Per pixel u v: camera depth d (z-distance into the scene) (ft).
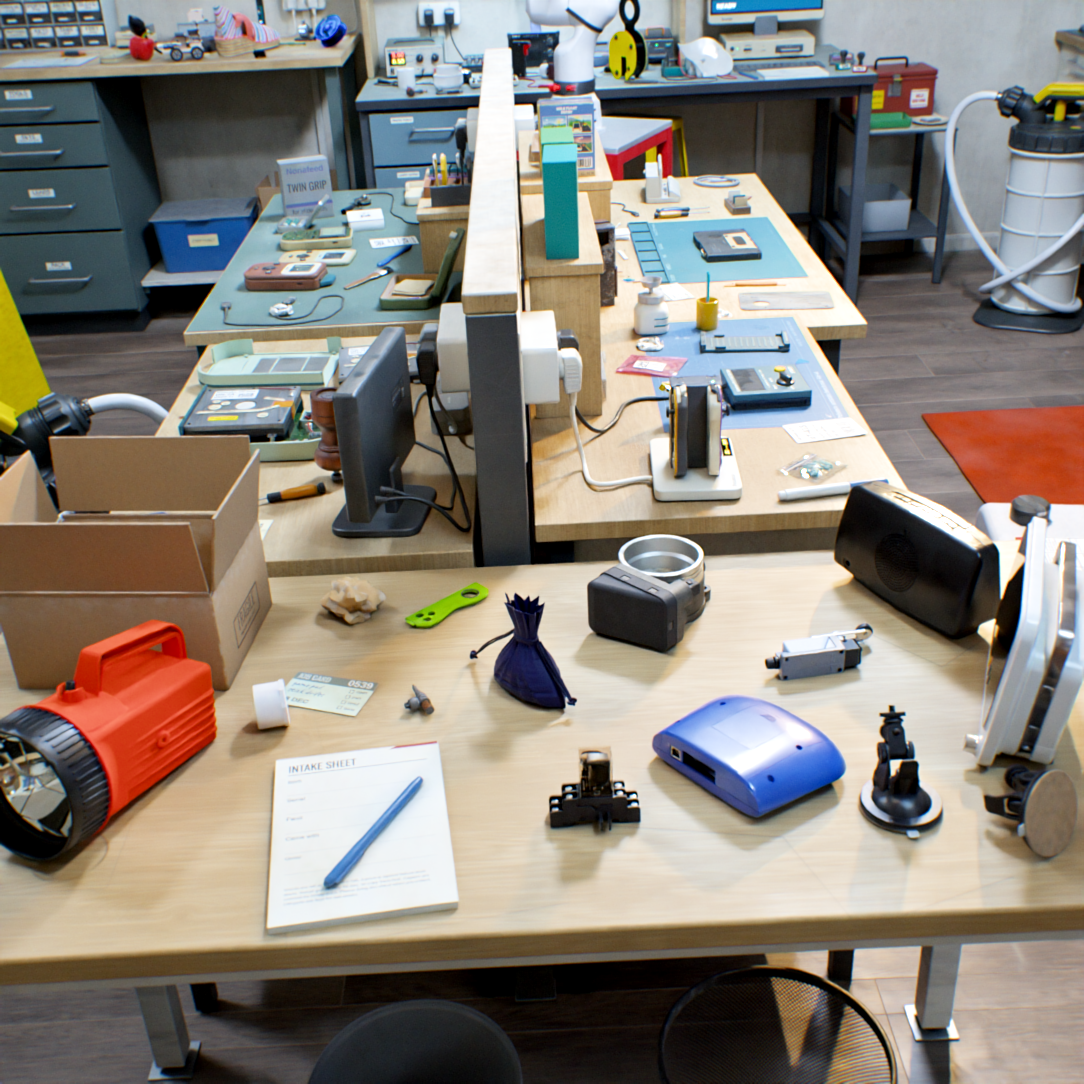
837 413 5.750
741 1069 5.795
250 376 6.513
